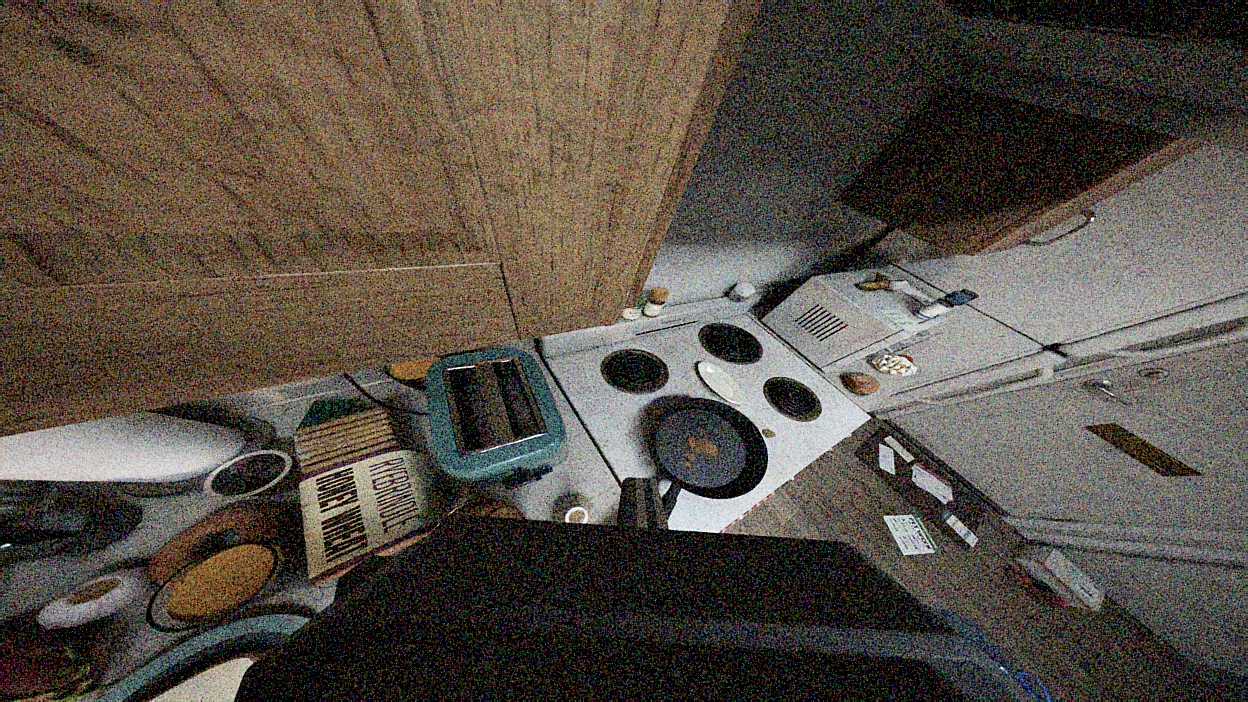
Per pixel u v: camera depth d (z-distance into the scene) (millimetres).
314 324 81
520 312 116
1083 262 667
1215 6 163
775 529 1321
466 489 443
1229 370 990
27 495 327
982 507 1686
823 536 1352
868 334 716
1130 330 654
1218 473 1084
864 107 441
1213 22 180
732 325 926
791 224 673
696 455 559
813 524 1380
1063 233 672
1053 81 387
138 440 303
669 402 654
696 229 539
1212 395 1032
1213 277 559
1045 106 401
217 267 60
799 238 758
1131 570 1378
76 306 56
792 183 536
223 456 381
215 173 51
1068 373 1263
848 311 734
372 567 55
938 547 1453
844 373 897
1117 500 1307
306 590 336
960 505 1659
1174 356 1060
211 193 53
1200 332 1003
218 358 78
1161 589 1327
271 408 455
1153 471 1198
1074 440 1336
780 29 297
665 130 73
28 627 278
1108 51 287
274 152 51
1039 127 418
